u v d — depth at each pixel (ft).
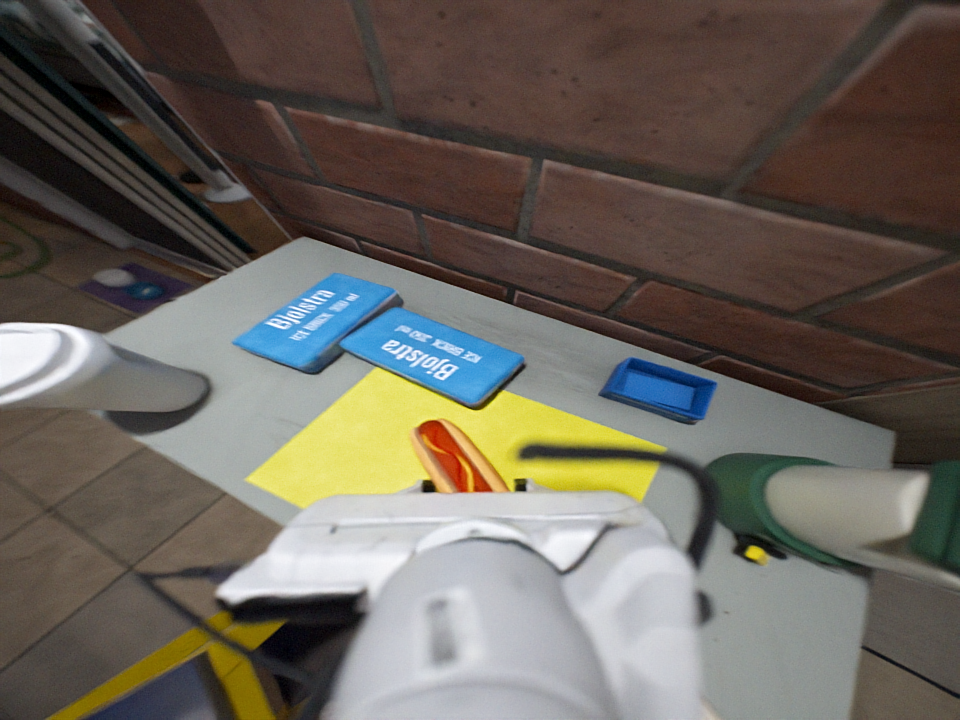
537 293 1.135
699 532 0.353
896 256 0.535
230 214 5.764
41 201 4.218
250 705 0.936
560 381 1.009
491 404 0.959
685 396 0.945
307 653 1.793
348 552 0.431
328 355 0.989
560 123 0.562
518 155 0.661
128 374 0.732
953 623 0.800
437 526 0.467
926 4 0.318
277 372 1.013
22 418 3.551
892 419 0.946
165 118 4.741
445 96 0.603
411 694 0.205
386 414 0.936
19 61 2.535
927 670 0.780
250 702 0.942
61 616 2.610
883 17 0.335
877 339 0.716
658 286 0.840
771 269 0.653
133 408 0.816
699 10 0.378
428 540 0.450
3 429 3.478
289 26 0.605
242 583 0.408
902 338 0.680
